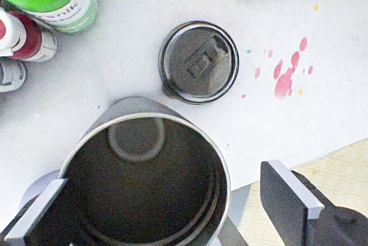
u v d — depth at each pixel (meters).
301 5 0.316
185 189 0.198
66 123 0.284
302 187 0.091
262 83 0.322
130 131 0.279
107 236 0.159
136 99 0.207
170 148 0.264
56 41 0.259
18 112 0.273
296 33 0.320
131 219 0.187
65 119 0.284
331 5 0.324
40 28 0.216
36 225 0.081
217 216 0.152
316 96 0.341
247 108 0.324
